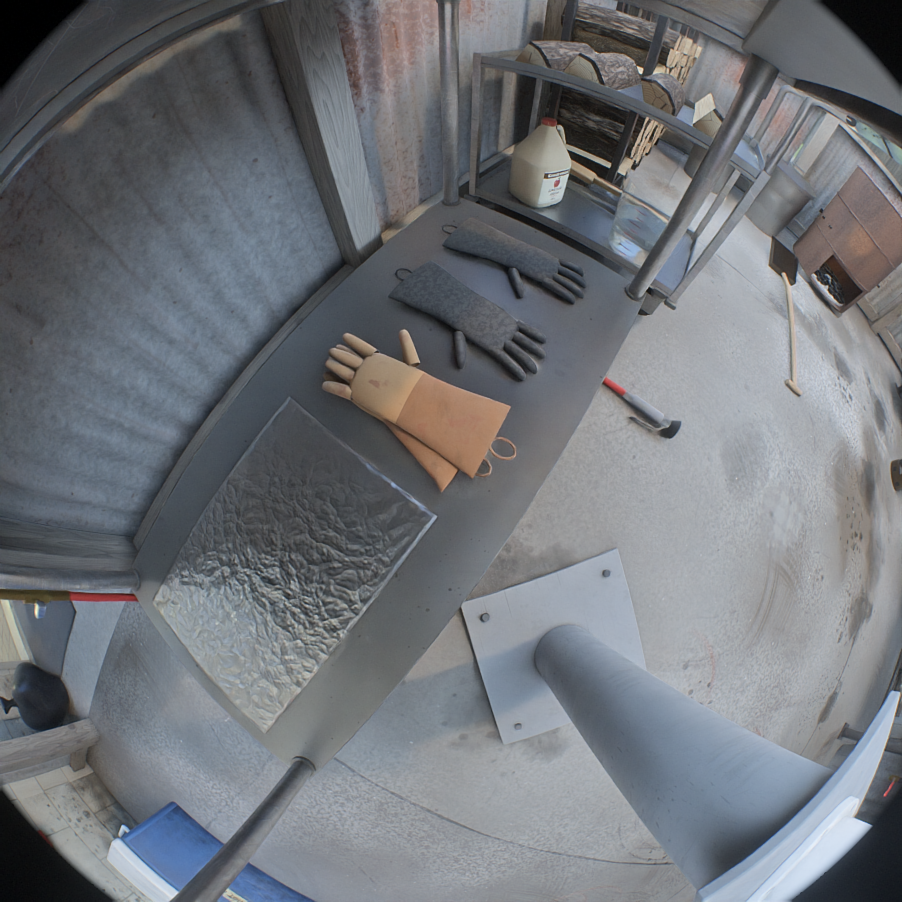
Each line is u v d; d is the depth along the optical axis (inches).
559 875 15.99
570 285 26.07
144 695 23.22
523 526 30.76
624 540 30.08
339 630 19.14
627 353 36.24
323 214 26.90
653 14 23.88
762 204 42.64
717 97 35.45
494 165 41.18
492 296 26.66
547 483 31.92
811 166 30.12
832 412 34.13
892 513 27.36
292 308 32.39
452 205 30.51
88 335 13.62
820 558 27.40
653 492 31.41
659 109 14.99
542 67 16.93
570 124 35.05
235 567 20.20
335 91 15.14
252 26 7.42
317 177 22.63
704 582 28.26
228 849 5.10
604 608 27.72
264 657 18.30
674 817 4.58
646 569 29.11
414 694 26.02
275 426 23.30
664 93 13.86
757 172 13.53
